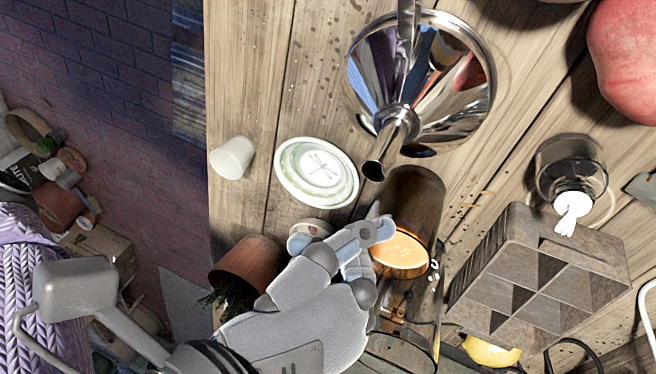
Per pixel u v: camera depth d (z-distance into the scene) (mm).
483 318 455
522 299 392
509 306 411
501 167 359
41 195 2479
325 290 214
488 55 294
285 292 206
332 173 427
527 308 412
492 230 396
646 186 298
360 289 217
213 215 587
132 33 1571
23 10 1713
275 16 341
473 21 286
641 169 311
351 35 327
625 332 435
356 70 306
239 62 387
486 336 443
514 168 353
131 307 3439
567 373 528
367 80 296
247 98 413
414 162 389
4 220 277
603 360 474
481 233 418
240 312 521
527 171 350
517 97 310
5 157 2365
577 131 310
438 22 283
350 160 390
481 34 290
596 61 231
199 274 2827
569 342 472
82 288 139
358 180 401
